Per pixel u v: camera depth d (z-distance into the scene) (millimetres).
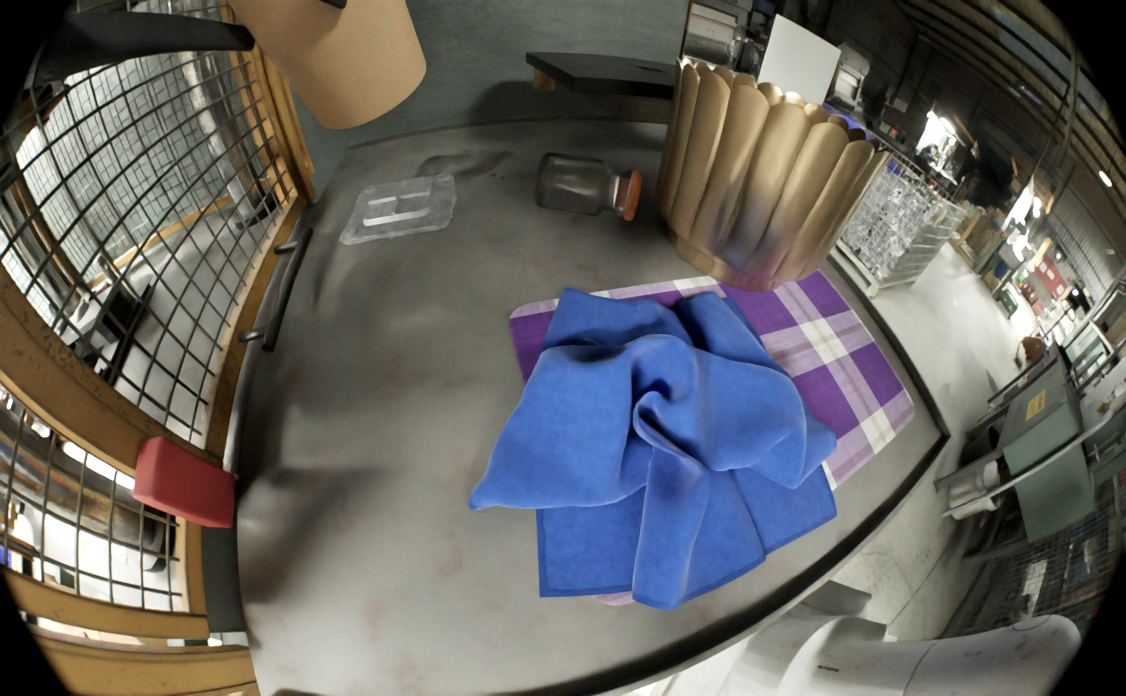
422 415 206
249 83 178
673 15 407
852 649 115
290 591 127
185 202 378
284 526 150
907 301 1759
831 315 285
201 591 99
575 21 405
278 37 73
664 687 625
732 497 175
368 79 123
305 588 131
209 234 329
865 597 207
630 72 312
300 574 135
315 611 124
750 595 147
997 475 658
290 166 293
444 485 181
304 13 68
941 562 695
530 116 518
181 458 97
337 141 462
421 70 150
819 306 290
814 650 139
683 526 145
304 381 211
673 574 138
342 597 134
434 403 211
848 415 217
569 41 436
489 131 490
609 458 171
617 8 391
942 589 611
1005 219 2098
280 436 184
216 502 114
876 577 744
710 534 165
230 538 168
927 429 210
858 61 3187
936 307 1805
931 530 805
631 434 201
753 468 185
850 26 3874
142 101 166
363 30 95
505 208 344
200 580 103
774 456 179
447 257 293
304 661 103
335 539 153
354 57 106
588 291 277
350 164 424
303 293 261
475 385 221
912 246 1295
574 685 119
